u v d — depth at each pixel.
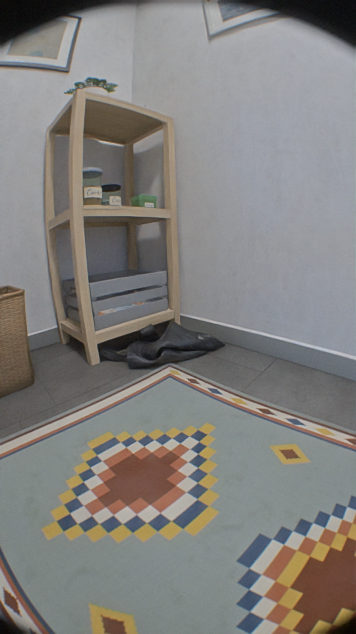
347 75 0.270
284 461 0.360
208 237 0.822
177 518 0.277
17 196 0.673
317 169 0.488
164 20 0.473
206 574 0.190
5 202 0.647
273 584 0.161
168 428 0.468
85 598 0.145
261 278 0.729
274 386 0.601
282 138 0.514
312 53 0.286
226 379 0.651
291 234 0.615
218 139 0.653
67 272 0.916
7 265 0.726
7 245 0.705
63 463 0.367
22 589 0.131
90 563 0.197
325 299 0.600
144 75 0.720
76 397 0.580
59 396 0.581
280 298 0.702
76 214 0.588
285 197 0.587
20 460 0.356
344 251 0.521
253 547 0.220
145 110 0.617
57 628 0.092
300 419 0.458
